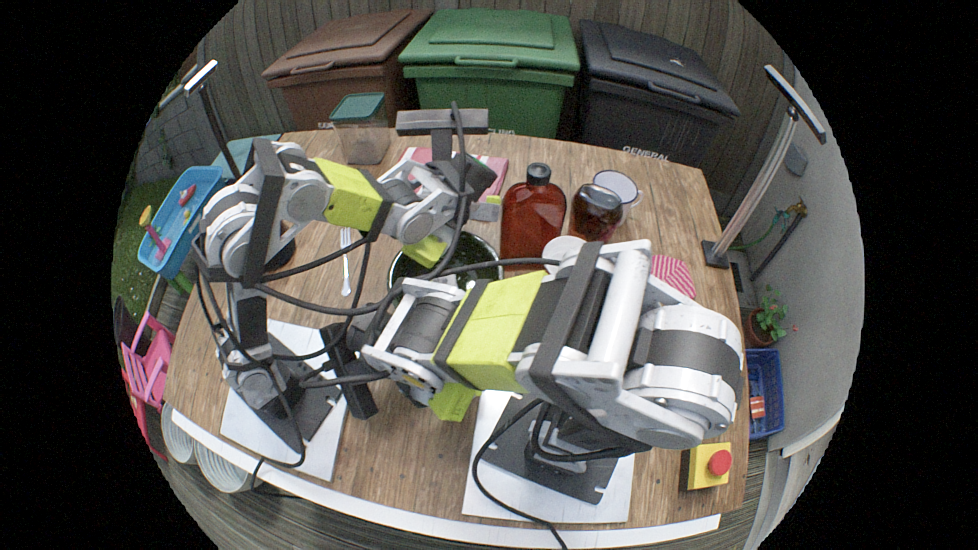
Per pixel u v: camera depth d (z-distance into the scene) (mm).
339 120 676
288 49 1387
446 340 253
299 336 563
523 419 496
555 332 178
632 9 1080
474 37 901
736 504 411
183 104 1557
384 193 371
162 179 2241
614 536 418
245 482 938
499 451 472
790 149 1151
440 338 277
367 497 448
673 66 883
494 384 238
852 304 724
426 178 436
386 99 1083
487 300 256
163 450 1076
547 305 210
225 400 505
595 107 1003
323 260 347
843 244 822
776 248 1420
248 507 1068
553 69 903
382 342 325
